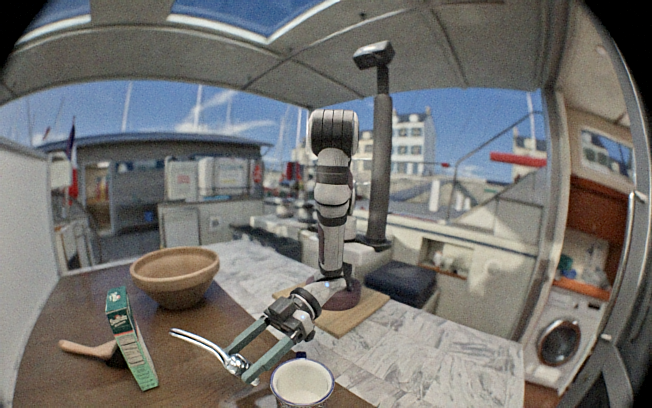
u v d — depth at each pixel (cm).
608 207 46.8
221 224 273.7
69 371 18.8
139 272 51.5
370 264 158.1
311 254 170.7
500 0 25.1
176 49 90.1
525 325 82.5
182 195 225.9
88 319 36.4
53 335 23.7
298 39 102.1
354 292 59.4
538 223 98.2
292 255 171.4
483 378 31.0
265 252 109.7
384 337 49.0
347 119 25.7
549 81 45.5
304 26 88.0
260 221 218.3
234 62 125.8
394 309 61.7
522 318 84.4
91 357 25.8
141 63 90.4
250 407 28.4
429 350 42.9
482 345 41.2
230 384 32.5
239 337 33.5
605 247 60.0
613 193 39.5
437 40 80.3
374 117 49.0
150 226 511.6
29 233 28.4
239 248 113.7
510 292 111.9
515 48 53.3
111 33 44.1
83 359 24.0
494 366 33.3
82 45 35.8
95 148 339.4
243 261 95.4
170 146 502.5
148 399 23.7
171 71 117.3
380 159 50.1
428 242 180.7
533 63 54.8
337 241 35.4
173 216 225.0
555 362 68.4
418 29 75.7
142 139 406.7
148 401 23.3
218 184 271.8
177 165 212.7
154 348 36.4
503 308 115.9
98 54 54.2
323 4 69.8
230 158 271.8
